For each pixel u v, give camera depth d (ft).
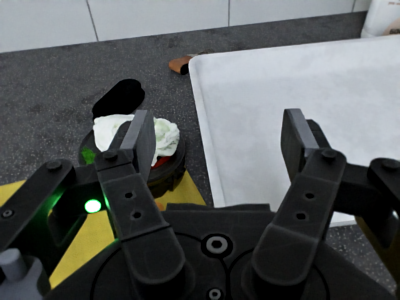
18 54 1.995
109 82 1.754
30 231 0.317
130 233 0.272
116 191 0.319
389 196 0.335
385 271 1.008
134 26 2.049
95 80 1.772
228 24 2.139
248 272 0.257
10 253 0.281
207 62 1.613
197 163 1.339
